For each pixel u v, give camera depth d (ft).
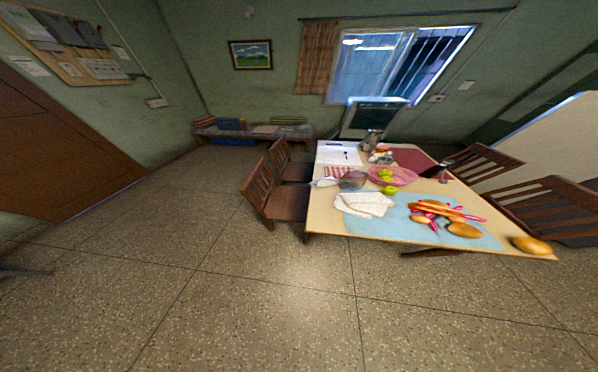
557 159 3.123
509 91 6.488
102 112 4.842
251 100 8.372
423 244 1.834
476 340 2.437
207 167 7.071
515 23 4.912
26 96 3.462
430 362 2.254
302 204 3.485
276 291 3.005
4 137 3.304
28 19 3.209
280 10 5.345
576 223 2.148
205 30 6.074
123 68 5.108
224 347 2.390
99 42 4.238
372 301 2.864
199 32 6.152
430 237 1.896
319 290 3.015
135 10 5.091
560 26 4.848
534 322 2.609
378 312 2.731
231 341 2.444
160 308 2.796
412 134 8.873
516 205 2.757
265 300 2.886
